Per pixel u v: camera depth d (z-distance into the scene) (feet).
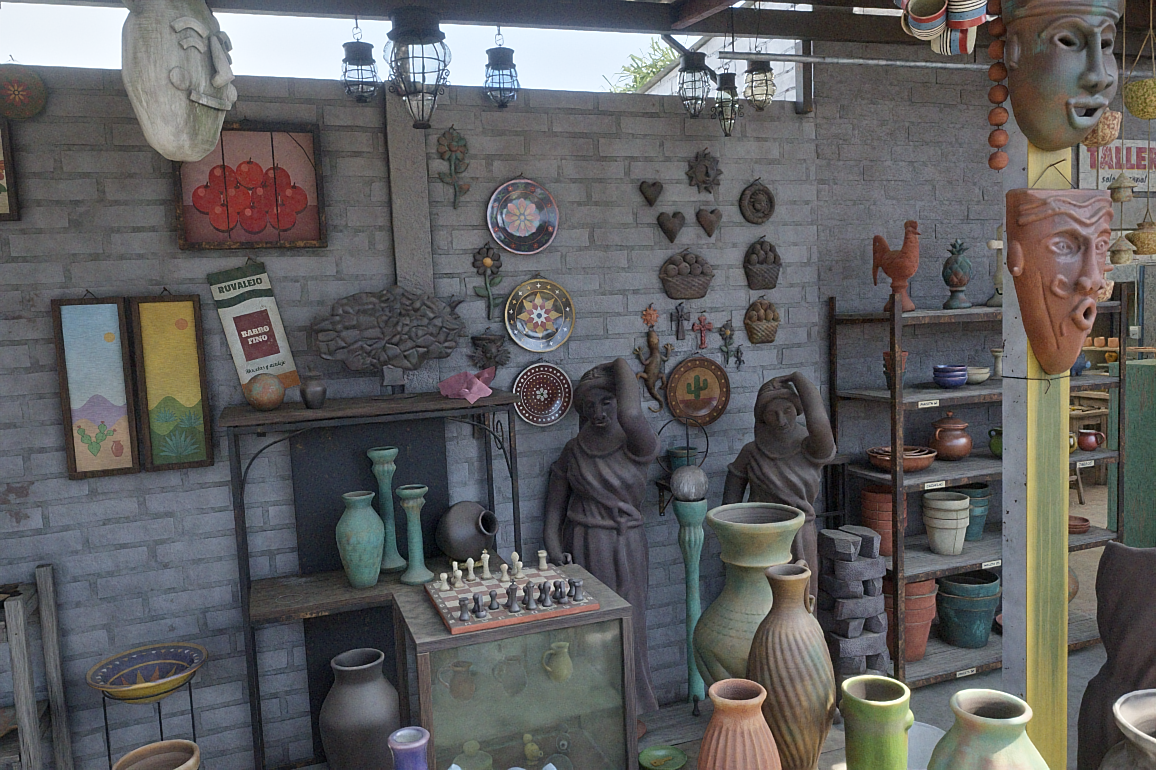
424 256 10.943
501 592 5.721
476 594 5.361
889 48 13.293
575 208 11.711
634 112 11.918
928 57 13.558
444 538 10.409
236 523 9.156
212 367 10.269
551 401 11.755
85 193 9.682
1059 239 7.590
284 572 10.735
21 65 9.321
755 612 6.223
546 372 11.668
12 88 9.348
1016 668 8.401
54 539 9.818
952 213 13.946
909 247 12.274
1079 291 7.604
